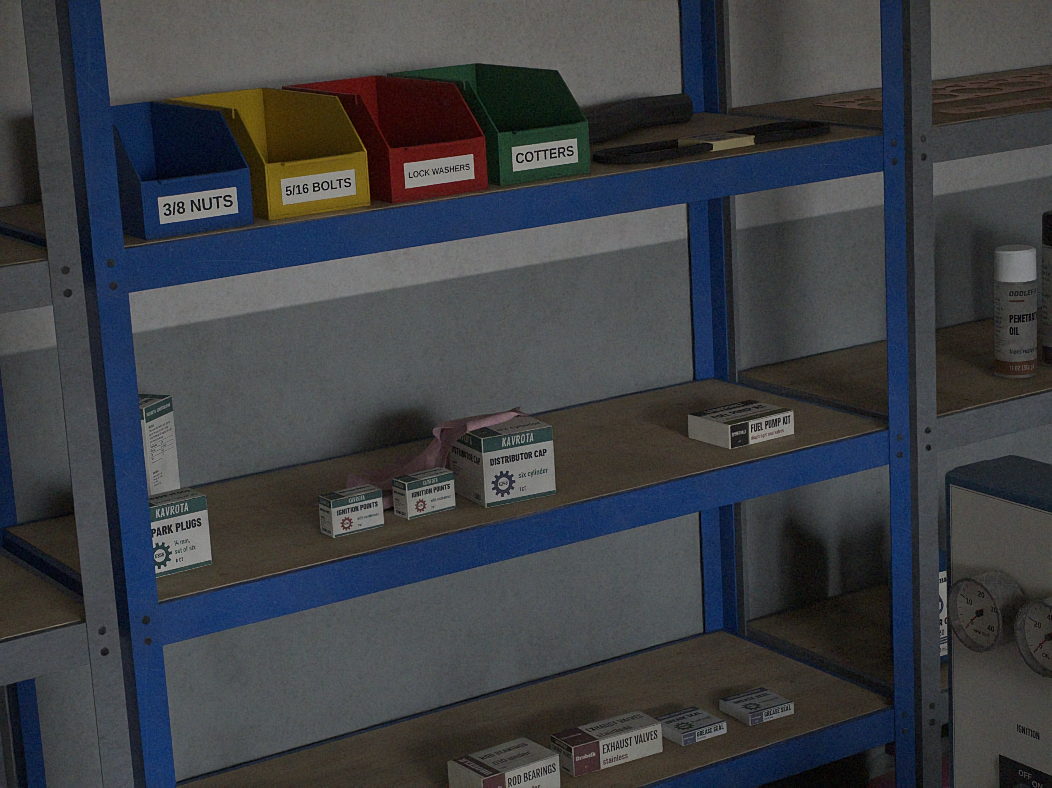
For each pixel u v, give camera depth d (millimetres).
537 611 3595
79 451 2618
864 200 3827
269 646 3340
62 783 3194
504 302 3467
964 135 3292
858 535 3943
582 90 3482
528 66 3422
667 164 3032
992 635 1837
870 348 3825
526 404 3519
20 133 3008
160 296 3155
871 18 3771
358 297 3327
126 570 2675
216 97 2980
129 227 2692
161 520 2800
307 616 3367
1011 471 1876
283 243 2721
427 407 3422
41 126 2530
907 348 3294
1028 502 1813
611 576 3664
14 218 2885
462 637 3525
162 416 3061
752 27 3640
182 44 3113
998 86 3686
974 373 3611
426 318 3396
